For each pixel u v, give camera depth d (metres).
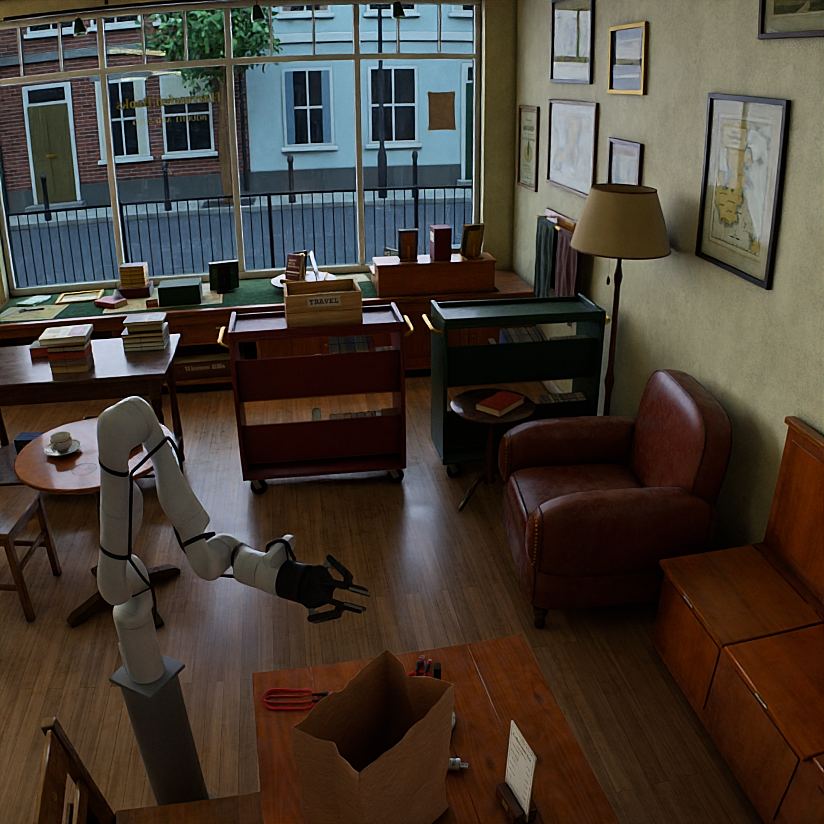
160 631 3.001
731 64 2.762
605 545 2.796
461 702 1.700
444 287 5.413
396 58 5.473
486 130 5.669
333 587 1.382
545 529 2.779
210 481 4.192
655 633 2.808
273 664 2.839
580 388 4.340
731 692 2.232
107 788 2.231
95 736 2.442
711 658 2.365
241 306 5.208
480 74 5.609
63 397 3.665
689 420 2.873
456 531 3.716
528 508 3.058
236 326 3.879
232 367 3.738
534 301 4.232
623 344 4.081
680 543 2.819
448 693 1.279
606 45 3.905
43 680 2.685
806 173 2.398
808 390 2.501
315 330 3.736
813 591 2.437
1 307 5.380
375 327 3.779
